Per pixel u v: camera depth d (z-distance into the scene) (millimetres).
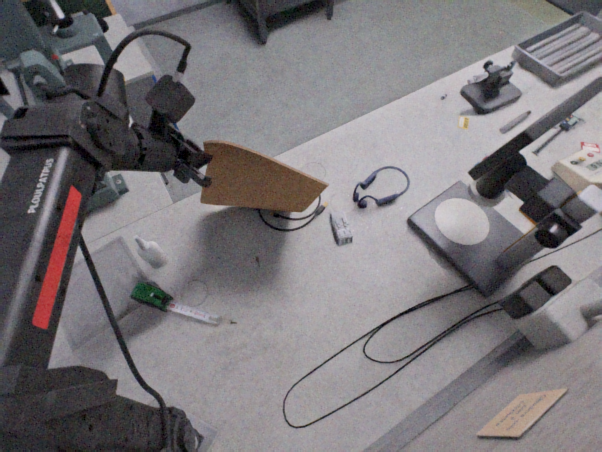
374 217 786
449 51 2480
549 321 470
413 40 2545
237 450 566
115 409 327
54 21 1303
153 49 2498
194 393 608
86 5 1567
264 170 581
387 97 2244
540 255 738
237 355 639
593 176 779
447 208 768
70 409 237
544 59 1058
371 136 908
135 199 906
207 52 2479
